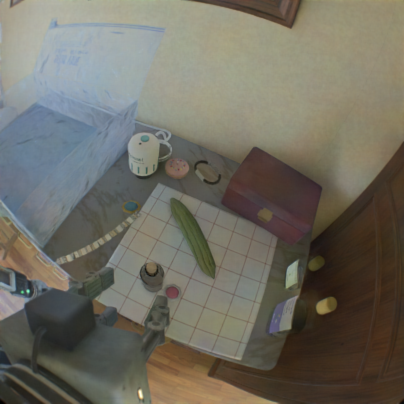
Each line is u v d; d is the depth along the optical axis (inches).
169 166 21.16
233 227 19.80
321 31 12.42
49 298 3.74
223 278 16.84
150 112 25.86
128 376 3.07
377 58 11.28
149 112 25.91
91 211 18.04
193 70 20.00
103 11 17.17
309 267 14.52
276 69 16.79
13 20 19.09
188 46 18.23
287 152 22.27
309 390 10.44
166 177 21.78
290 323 11.46
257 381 18.57
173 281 16.01
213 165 23.11
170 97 23.31
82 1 16.26
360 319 11.30
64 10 17.50
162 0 15.07
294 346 17.57
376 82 12.83
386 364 5.68
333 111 16.96
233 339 13.89
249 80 18.63
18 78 30.85
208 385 34.73
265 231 19.93
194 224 17.53
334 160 20.24
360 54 12.00
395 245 11.39
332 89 15.62
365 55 11.79
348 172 20.26
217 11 14.67
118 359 3.26
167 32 17.71
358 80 13.73
